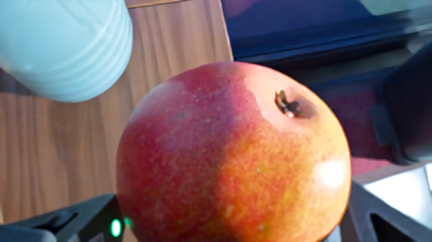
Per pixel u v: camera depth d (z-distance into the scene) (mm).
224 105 93
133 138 99
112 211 110
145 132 96
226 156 84
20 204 192
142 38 252
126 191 95
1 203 191
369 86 1012
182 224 82
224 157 84
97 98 230
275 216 80
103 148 214
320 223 85
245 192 81
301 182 84
